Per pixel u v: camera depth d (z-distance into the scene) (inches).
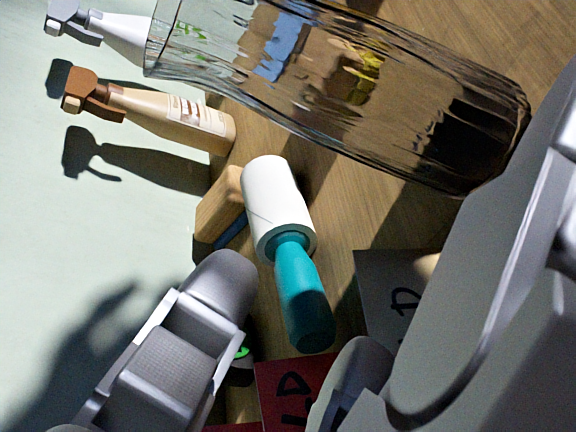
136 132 29.47
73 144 26.46
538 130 2.17
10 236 21.51
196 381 4.87
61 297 20.98
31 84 27.59
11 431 17.16
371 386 6.30
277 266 16.67
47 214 23.08
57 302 20.76
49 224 22.81
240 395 20.59
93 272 22.44
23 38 29.54
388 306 11.21
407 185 14.74
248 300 6.38
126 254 23.91
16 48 28.73
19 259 21.08
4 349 18.64
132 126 29.61
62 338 19.96
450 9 14.89
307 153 20.41
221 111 31.14
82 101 23.90
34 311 20.06
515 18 12.68
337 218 17.48
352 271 16.06
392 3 17.60
